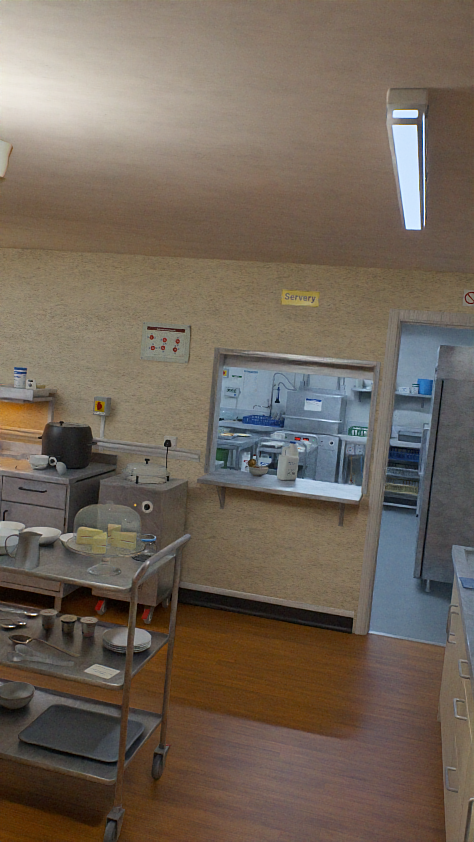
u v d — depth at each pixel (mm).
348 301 4559
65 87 1811
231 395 9778
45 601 4743
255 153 2241
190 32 1438
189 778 2910
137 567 2695
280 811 2749
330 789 2921
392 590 5657
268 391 9694
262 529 4796
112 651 2735
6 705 2871
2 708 2901
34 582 4457
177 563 2834
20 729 2757
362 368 4696
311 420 8758
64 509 4428
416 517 8623
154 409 4941
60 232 4210
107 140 2243
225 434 7202
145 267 4894
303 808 2781
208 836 2570
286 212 3080
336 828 2678
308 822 2698
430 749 3304
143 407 4961
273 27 1384
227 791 2846
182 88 1746
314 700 3684
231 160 2345
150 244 4366
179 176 2619
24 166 2678
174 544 2649
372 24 1337
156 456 4950
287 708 3573
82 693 3539
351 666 4145
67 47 1564
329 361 4601
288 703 3626
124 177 2710
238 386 9796
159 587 4491
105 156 2435
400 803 2869
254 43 1462
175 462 4925
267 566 4803
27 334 5154
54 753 2617
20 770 2862
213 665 3993
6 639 2758
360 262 4333
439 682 4035
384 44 1414
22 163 2635
